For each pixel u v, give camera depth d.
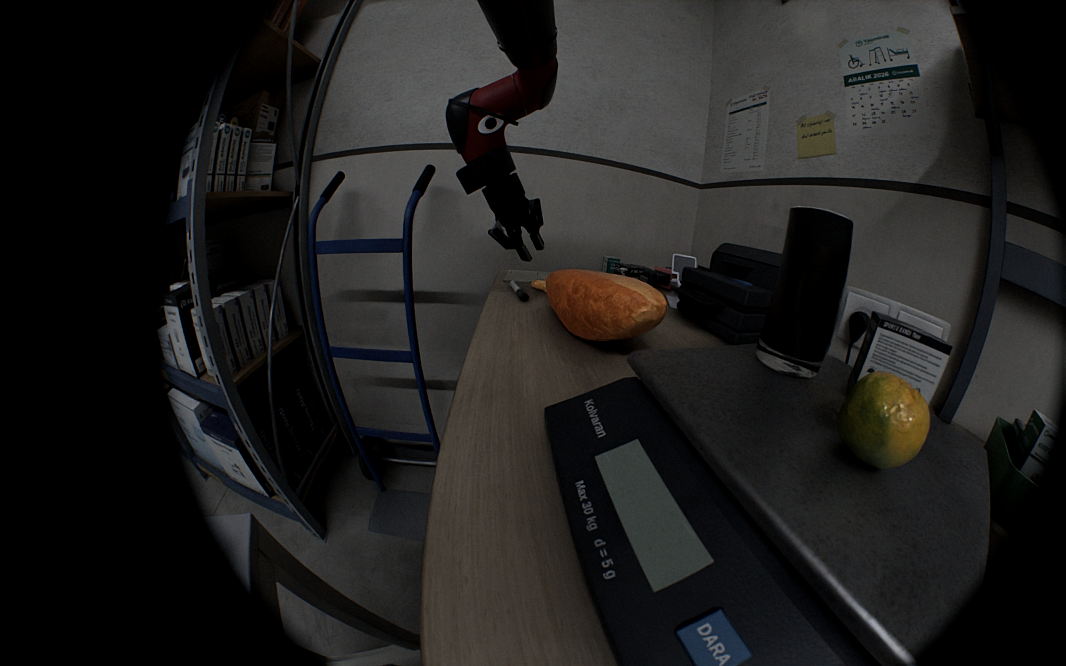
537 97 0.346
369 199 0.583
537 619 0.066
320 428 0.583
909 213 0.292
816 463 0.105
